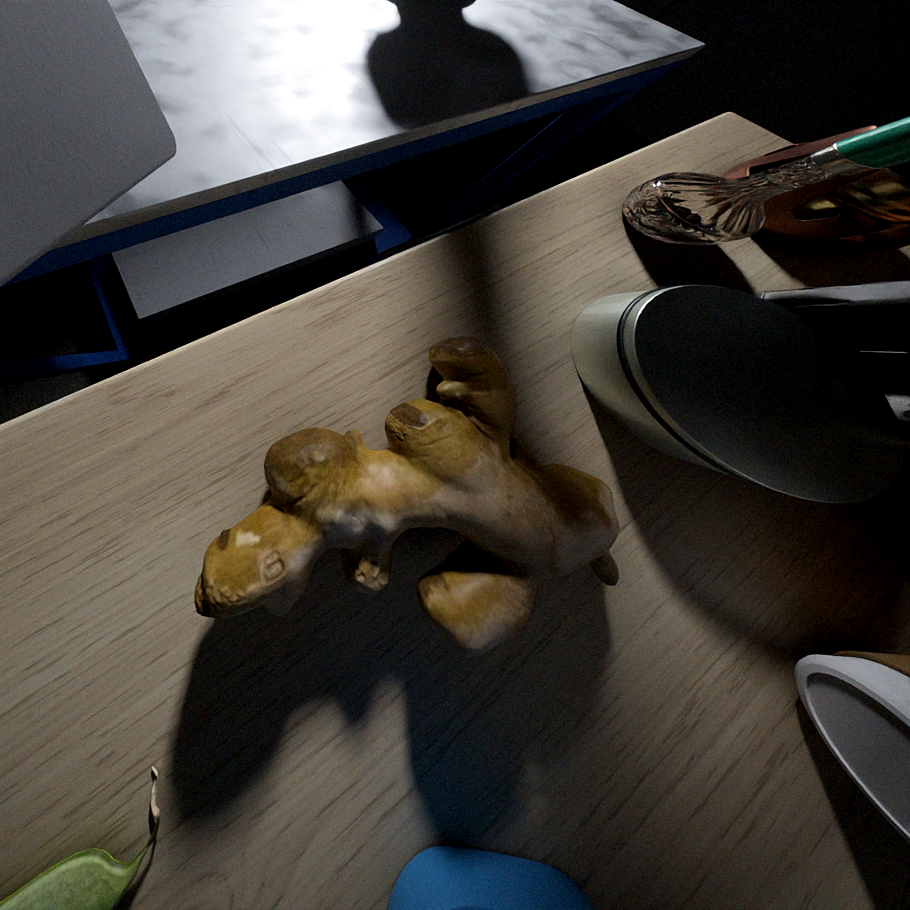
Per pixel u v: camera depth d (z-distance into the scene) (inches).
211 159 7.21
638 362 5.11
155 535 4.69
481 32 10.69
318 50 9.64
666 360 5.15
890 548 5.07
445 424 4.61
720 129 10.23
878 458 4.59
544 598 4.57
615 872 3.51
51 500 4.82
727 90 34.90
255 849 3.47
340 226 31.28
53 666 4.03
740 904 3.45
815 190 7.03
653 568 4.80
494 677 4.17
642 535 4.99
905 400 5.37
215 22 10.13
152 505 4.86
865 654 4.04
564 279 7.19
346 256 33.84
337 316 6.49
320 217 31.69
